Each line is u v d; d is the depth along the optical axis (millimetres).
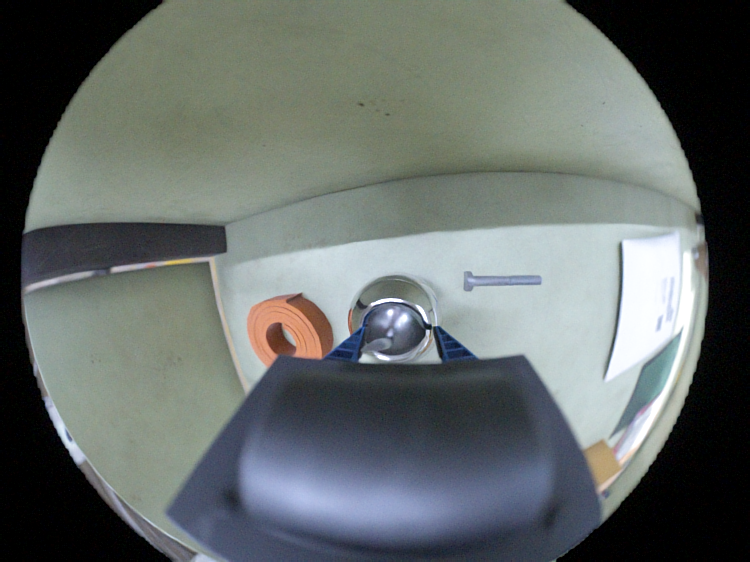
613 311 149
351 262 227
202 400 216
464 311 206
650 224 104
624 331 133
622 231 131
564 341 177
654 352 109
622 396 141
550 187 159
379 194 209
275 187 165
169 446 133
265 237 250
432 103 75
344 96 68
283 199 204
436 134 106
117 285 127
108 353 102
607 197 133
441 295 209
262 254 255
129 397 111
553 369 184
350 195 216
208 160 90
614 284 146
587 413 168
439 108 79
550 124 72
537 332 186
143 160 59
